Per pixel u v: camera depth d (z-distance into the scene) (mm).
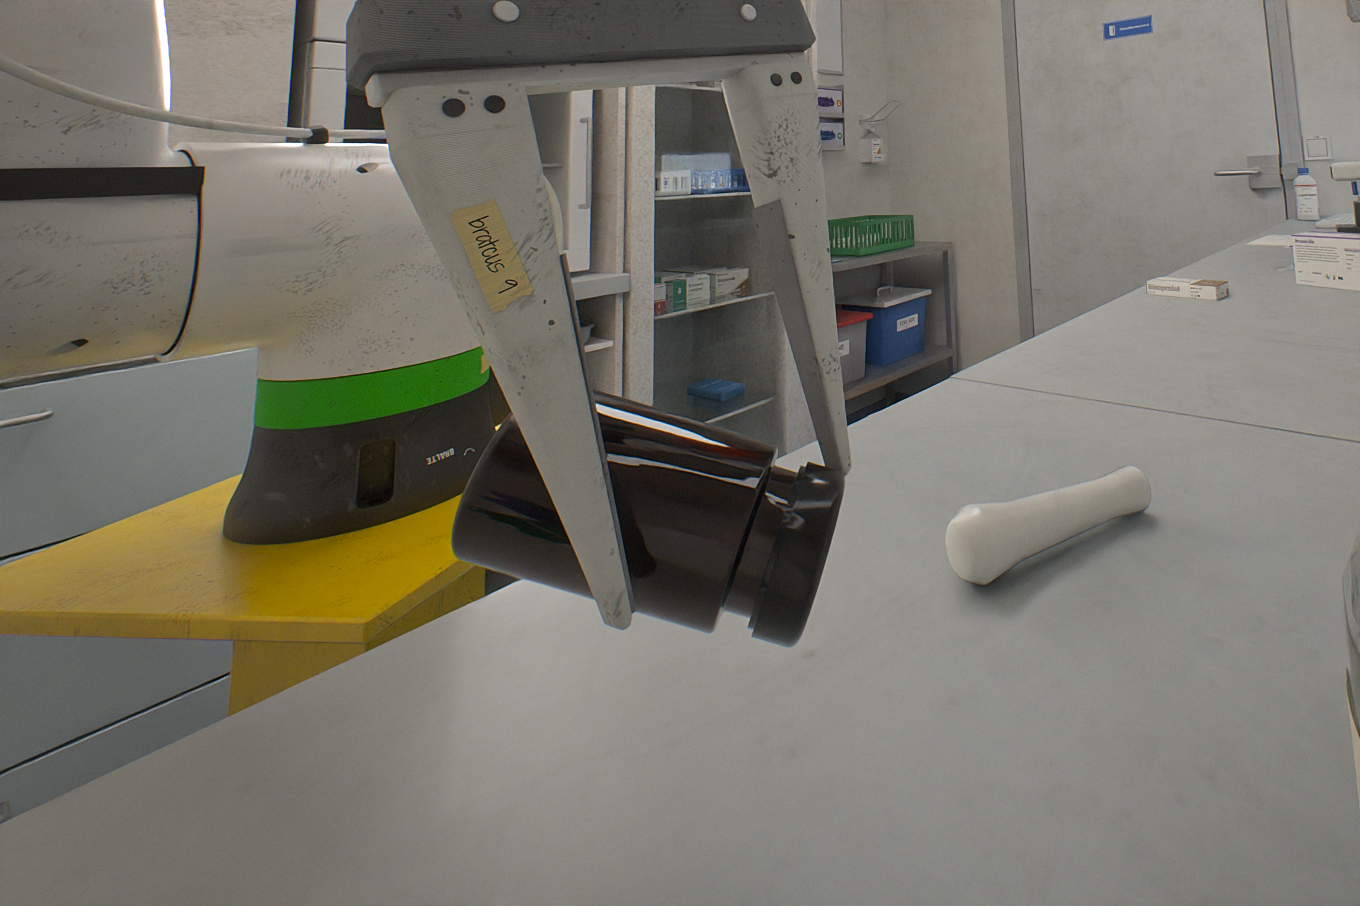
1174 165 2520
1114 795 213
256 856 207
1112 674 264
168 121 401
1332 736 231
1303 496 395
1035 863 194
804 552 176
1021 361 703
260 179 434
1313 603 300
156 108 411
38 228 355
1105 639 284
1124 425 516
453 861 203
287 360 454
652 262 1664
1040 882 188
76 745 918
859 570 343
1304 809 206
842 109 3016
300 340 455
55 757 904
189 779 236
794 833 206
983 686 261
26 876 204
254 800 227
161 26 422
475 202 158
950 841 201
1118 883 187
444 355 496
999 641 286
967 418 547
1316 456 447
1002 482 432
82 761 920
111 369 989
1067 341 775
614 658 287
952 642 287
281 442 448
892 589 325
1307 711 242
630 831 209
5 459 898
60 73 366
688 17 211
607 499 163
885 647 286
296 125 1261
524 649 295
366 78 159
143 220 388
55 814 225
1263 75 2367
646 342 1630
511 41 172
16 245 349
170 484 1009
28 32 358
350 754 244
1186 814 206
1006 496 413
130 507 977
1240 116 2400
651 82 211
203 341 414
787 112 230
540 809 218
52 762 902
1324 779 215
